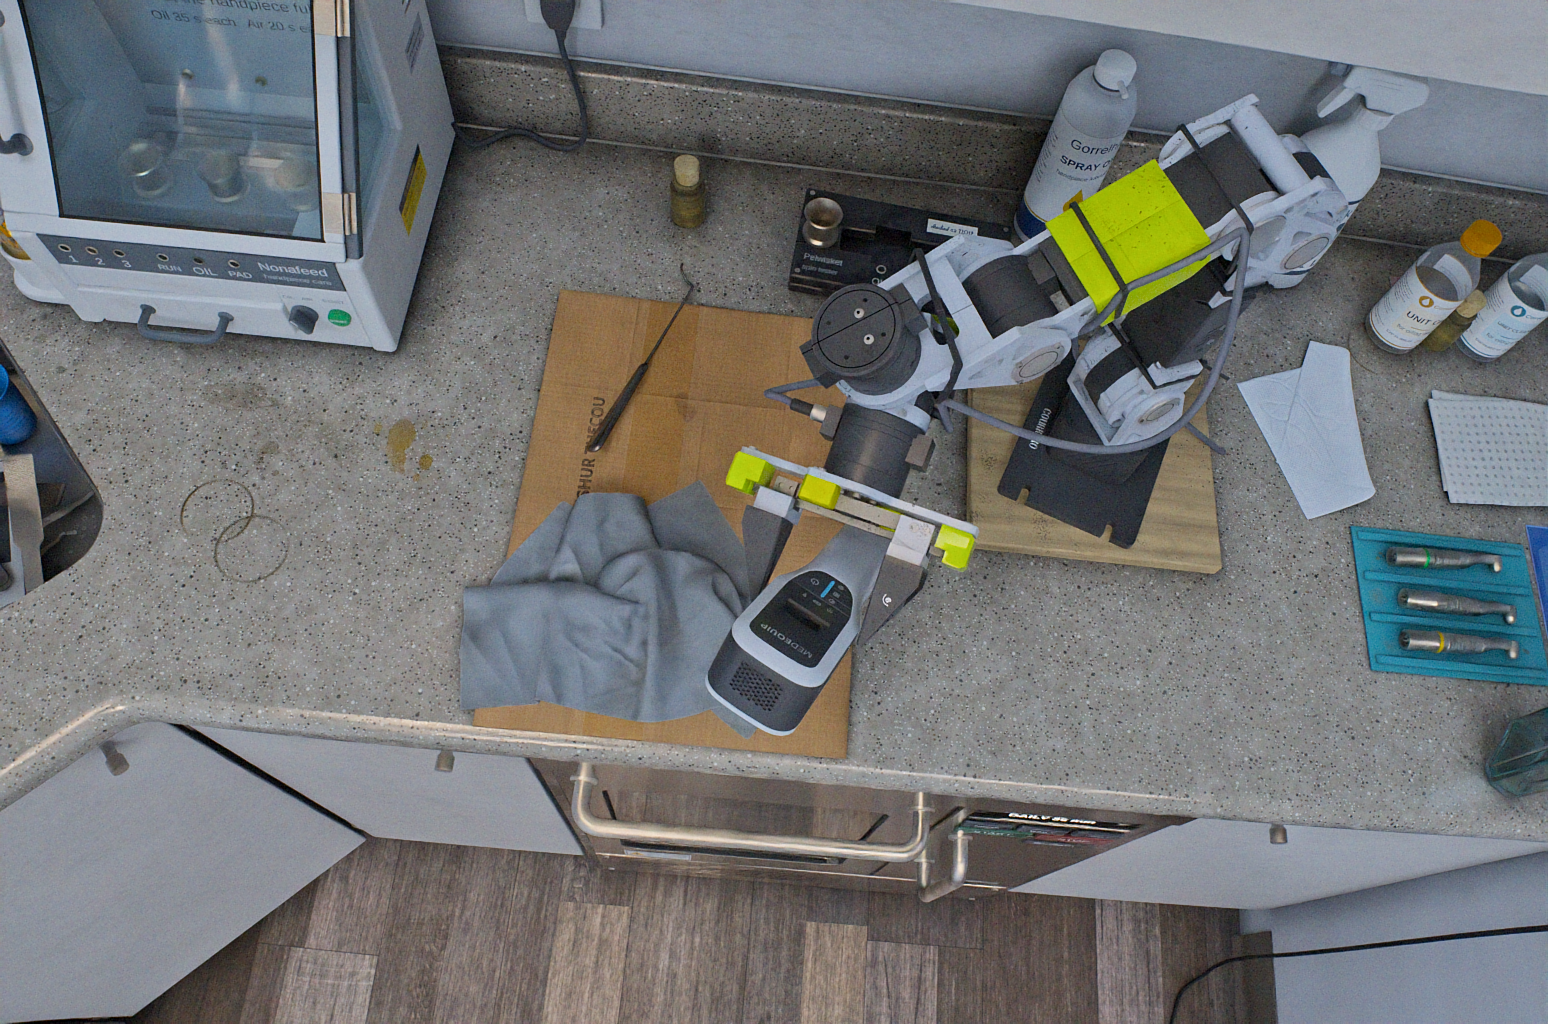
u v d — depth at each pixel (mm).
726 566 948
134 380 977
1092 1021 1678
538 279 1062
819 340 653
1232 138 672
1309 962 1539
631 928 1672
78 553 1117
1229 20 598
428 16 985
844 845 1028
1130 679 949
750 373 1036
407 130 967
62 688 859
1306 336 1123
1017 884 1522
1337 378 1086
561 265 1071
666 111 1096
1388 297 1093
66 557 1114
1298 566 1011
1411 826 927
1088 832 1094
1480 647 975
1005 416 1029
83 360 980
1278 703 953
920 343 677
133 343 992
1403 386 1109
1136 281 661
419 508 952
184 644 884
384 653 897
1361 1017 1397
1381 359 1121
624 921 1675
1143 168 684
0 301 997
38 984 1184
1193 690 951
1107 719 932
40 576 1058
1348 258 1173
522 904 1671
